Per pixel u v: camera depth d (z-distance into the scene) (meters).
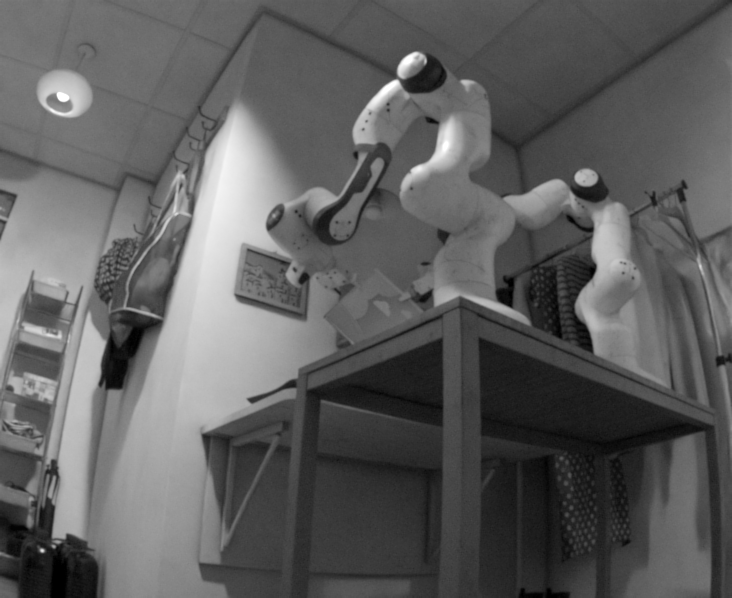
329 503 1.613
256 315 1.735
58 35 2.345
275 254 1.838
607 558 1.276
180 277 1.923
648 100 2.228
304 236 1.315
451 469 0.605
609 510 1.345
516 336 0.733
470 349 0.665
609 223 1.415
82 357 2.857
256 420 1.287
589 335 1.771
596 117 2.509
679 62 2.089
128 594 1.517
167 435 1.516
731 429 1.301
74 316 2.795
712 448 1.131
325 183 2.092
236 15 2.303
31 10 2.179
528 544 2.007
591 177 1.454
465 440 0.609
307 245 1.330
